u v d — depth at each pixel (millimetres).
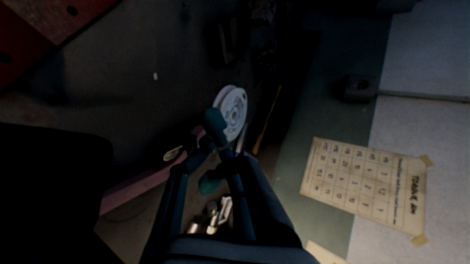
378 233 413
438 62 519
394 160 459
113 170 185
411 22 607
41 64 121
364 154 492
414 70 536
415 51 559
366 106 547
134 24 167
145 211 238
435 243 371
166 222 85
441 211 388
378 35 636
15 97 115
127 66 171
